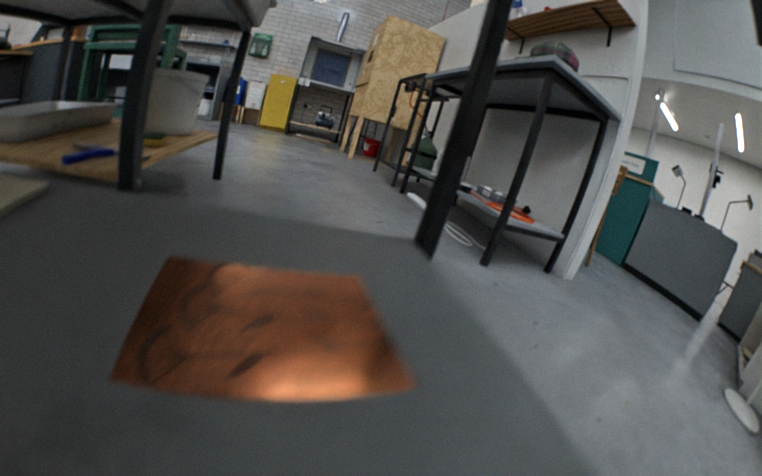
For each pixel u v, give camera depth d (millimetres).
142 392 106
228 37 3715
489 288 954
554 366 596
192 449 93
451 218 1812
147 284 183
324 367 176
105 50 1805
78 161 391
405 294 299
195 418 109
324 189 1589
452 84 1787
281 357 172
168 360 133
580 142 1271
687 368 639
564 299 1040
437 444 138
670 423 374
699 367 648
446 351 226
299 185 1524
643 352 729
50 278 129
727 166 2772
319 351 188
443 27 2997
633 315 1070
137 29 1716
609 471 285
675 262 1628
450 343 238
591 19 1035
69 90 1577
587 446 352
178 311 173
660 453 291
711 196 3220
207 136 1027
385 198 1801
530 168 1625
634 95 968
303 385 156
